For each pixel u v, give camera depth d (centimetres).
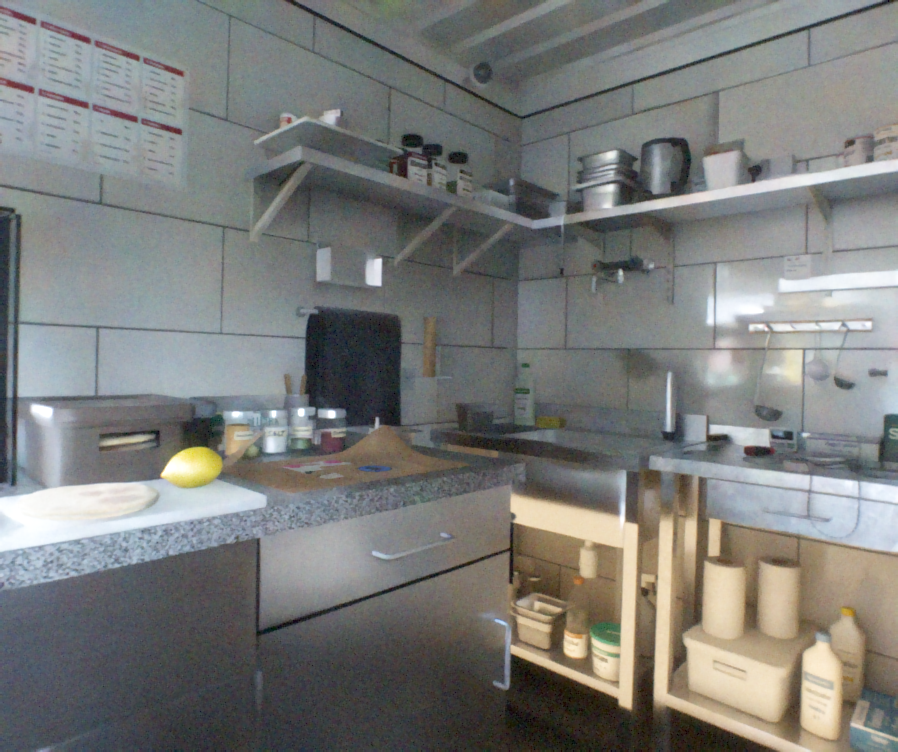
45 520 66.8
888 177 158.9
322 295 192.2
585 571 209.2
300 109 184.9
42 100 135.2
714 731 187.2
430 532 107.7
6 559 60.3
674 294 217.5
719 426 203.5
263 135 176.0
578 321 245.1
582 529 187.7
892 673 170.6
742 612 171.8
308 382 187.6
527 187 231.4
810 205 187.3
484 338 250.6
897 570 170.4
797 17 190.1
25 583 61.5
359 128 201.6
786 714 159.4
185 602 75.8
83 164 141.6
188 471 83.9
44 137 135.7
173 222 157.7
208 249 164.7
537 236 251.0
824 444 170.1
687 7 198.8
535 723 190.5
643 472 172.7
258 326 176.2
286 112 181.4
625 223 219.7
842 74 181.4
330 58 192.6
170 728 74.5
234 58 168.9
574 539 244.7
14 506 72.5
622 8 204.2
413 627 105.0
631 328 229.0
